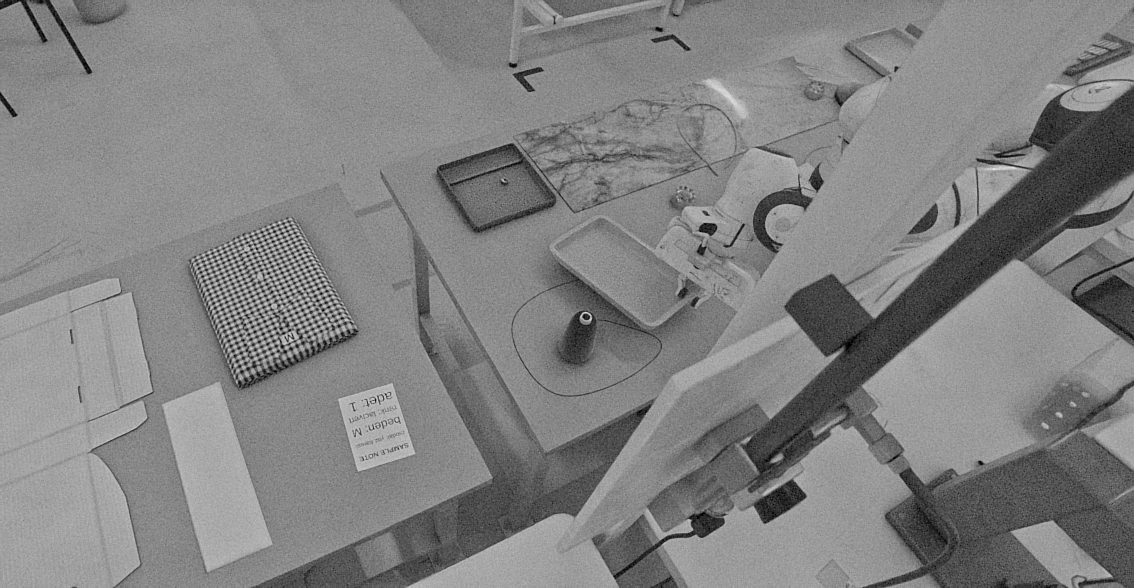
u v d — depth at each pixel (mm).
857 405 540
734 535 982
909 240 1332
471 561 956
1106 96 724
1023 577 926
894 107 308
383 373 1114
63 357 1108
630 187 1385
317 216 1317
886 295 441
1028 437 1086
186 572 911
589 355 1118
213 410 1063
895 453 518
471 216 1321
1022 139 865
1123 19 1923
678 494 689
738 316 498
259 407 1070
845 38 1803
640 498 660
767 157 969
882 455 524
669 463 554
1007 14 248
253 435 1041
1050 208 186
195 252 1257
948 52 273
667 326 1184
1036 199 188
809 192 951
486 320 1182
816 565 954
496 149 1420
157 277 1220
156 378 1094
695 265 1041
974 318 1239
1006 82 257
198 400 1073
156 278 1218
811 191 964
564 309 1200
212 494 981
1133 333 1591
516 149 1424
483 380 1681
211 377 1099
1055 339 1214
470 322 1178
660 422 390
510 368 1126
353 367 1119
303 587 1364
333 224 1305
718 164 1444
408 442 1043
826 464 1052
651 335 1172
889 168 324
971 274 217
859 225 357
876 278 402
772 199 913
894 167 321
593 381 1115
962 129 280
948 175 319
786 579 942
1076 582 943
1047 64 255
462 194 1356
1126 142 165
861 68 1714
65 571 898
